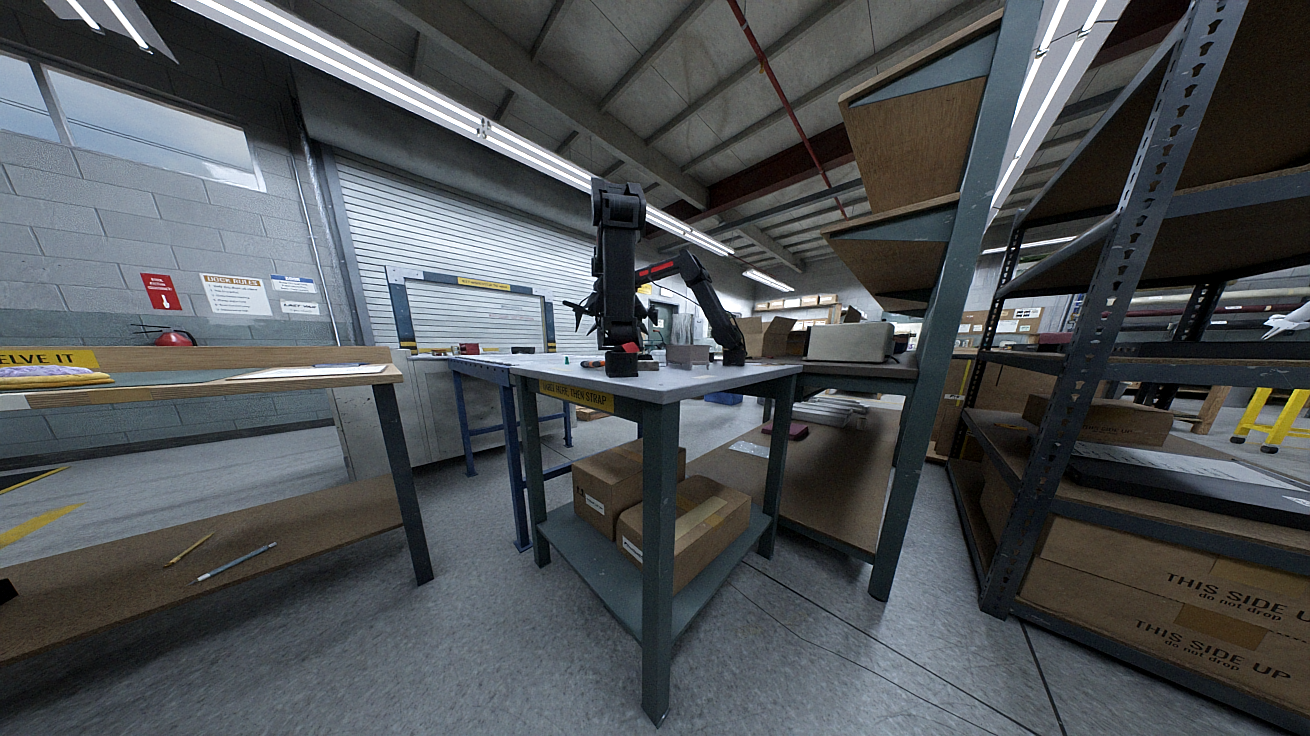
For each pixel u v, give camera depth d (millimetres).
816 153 2804
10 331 1489
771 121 2489
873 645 641
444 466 1590
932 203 573
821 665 601
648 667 490
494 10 1714
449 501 1233
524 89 1975
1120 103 614
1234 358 508
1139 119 690
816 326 887
